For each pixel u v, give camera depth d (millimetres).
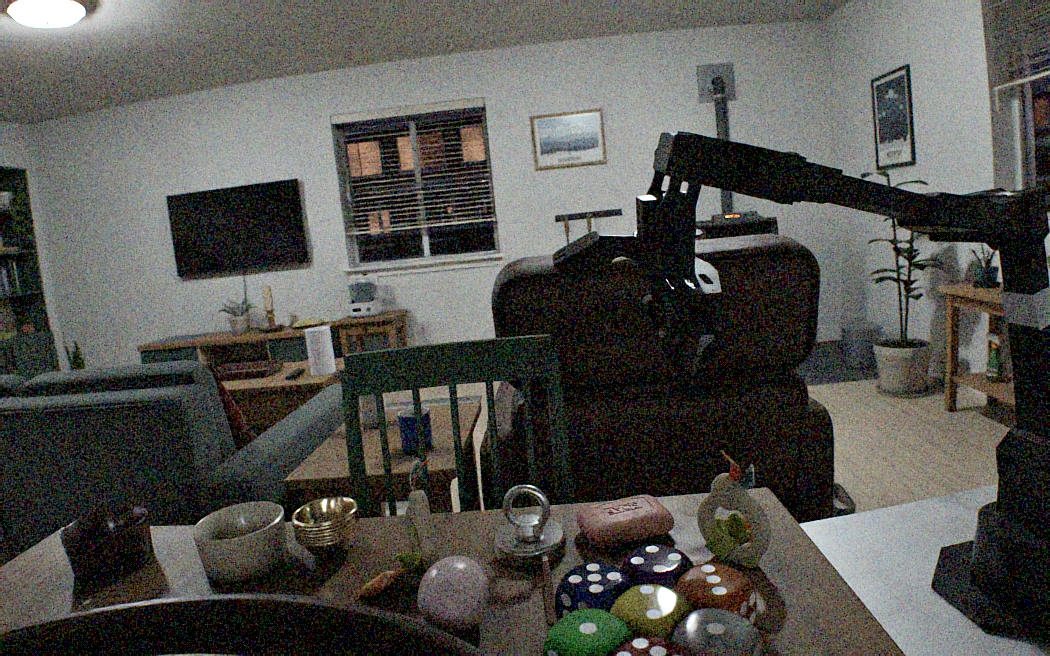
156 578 610
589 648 387
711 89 4407
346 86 4537
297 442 1568
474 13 3683
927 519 790
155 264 4795
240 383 3011
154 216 4741
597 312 1219
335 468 1407
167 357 4443
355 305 4448
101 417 1293
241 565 592
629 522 603
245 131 4616
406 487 1388
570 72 4454
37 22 2637
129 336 4891
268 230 4645
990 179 2779
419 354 1082
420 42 4128
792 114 4422
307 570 613
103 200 4742
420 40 4085
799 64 4369
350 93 4544
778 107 4420
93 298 4861
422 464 580
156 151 4667
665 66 4418
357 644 465
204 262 4702
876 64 3697
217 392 1486
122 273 4819
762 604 485
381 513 1837
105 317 4879
